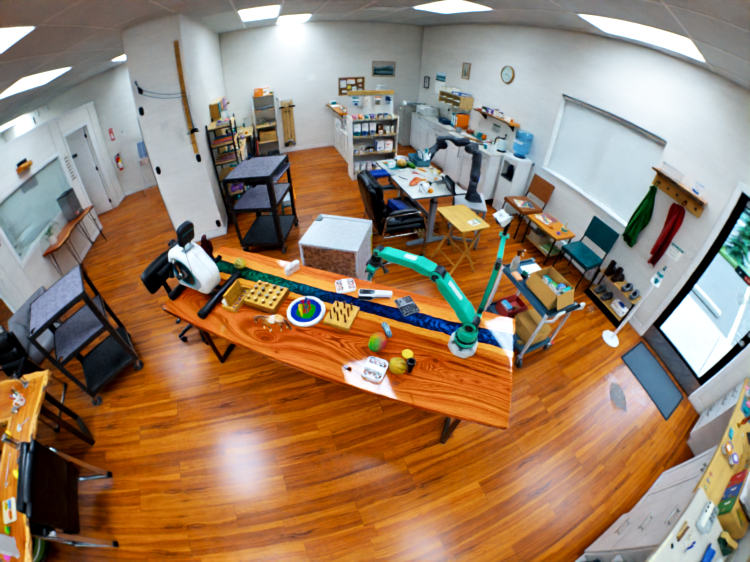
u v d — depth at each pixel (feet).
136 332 8.191
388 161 12.464
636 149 7.513
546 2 5.058
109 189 14.092
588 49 7.151
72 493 3.111
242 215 13.497
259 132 17.433
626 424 6.608
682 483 3.658
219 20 8.419
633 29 4.121
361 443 6.546
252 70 14.825
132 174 15.689
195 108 8.392
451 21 12.381
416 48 17.288
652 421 6.543
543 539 4.727
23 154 5.484
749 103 2.699
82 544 3.045
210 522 4.714
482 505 5.480
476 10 8.412
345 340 5.649
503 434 6.730
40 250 7.441
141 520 4.241
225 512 4.965
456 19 11.518
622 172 8.463
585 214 10.615
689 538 2.068
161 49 5.880
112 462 5.039
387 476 6.001
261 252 11.416
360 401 7.332
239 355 8.029
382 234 10.071
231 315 5.914
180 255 5.274
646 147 7.085
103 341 7.034
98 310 5.383
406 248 11.887
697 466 3.677
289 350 5.412
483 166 13.600
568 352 8.541
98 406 6.046
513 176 12.713
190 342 8.172
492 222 13.810
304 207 14.009
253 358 8.003
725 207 4.786
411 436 6.720
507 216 5.072
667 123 5.765
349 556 4.640
